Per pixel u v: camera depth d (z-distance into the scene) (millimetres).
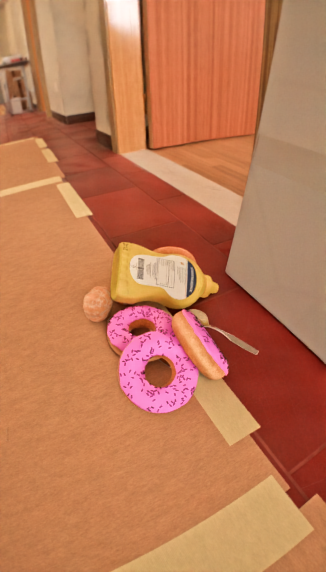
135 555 233
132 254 454
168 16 1015
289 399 368
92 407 365
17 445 321
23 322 486
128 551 236
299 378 392
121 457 314
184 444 326
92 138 1683
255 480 288
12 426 340
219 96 1386
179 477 296
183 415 355
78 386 390
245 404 366
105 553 234
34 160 1346
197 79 1266
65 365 417
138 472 301
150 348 357
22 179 1113
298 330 434
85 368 413
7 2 5499
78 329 473
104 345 447
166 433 337
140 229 734
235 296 531
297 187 381
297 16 293
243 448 319
